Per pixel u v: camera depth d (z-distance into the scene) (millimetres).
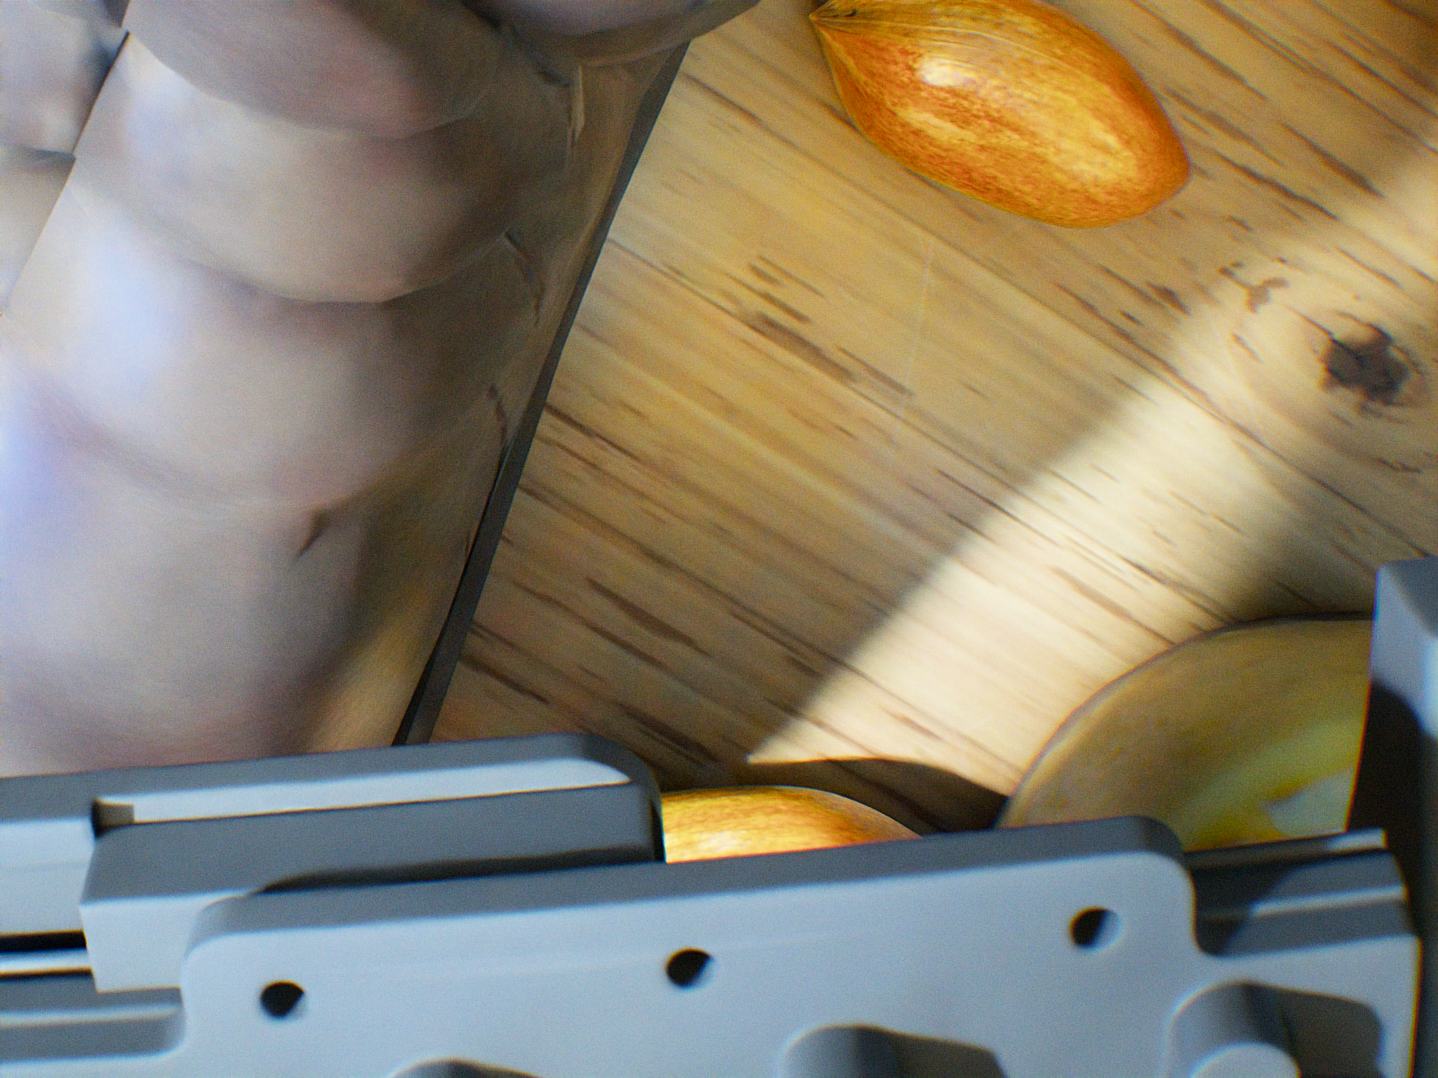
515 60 191
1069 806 301
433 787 165
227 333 210
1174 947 150
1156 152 298
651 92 284
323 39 160
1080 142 295
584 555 318
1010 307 316
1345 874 154
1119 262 315
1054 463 317
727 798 307
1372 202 314
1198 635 317
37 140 194
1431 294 315
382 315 210
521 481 317
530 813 162
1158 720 298
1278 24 313
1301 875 155
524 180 194
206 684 237
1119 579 318
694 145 314
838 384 316
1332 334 316
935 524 317
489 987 154
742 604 318
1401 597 168
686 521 317
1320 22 313
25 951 172
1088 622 318
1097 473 317
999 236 315
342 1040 156
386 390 213
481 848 160
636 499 317
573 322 316
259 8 156
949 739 319
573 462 317
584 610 318
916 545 318
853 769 320
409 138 186
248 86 170
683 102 314
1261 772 282
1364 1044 152
